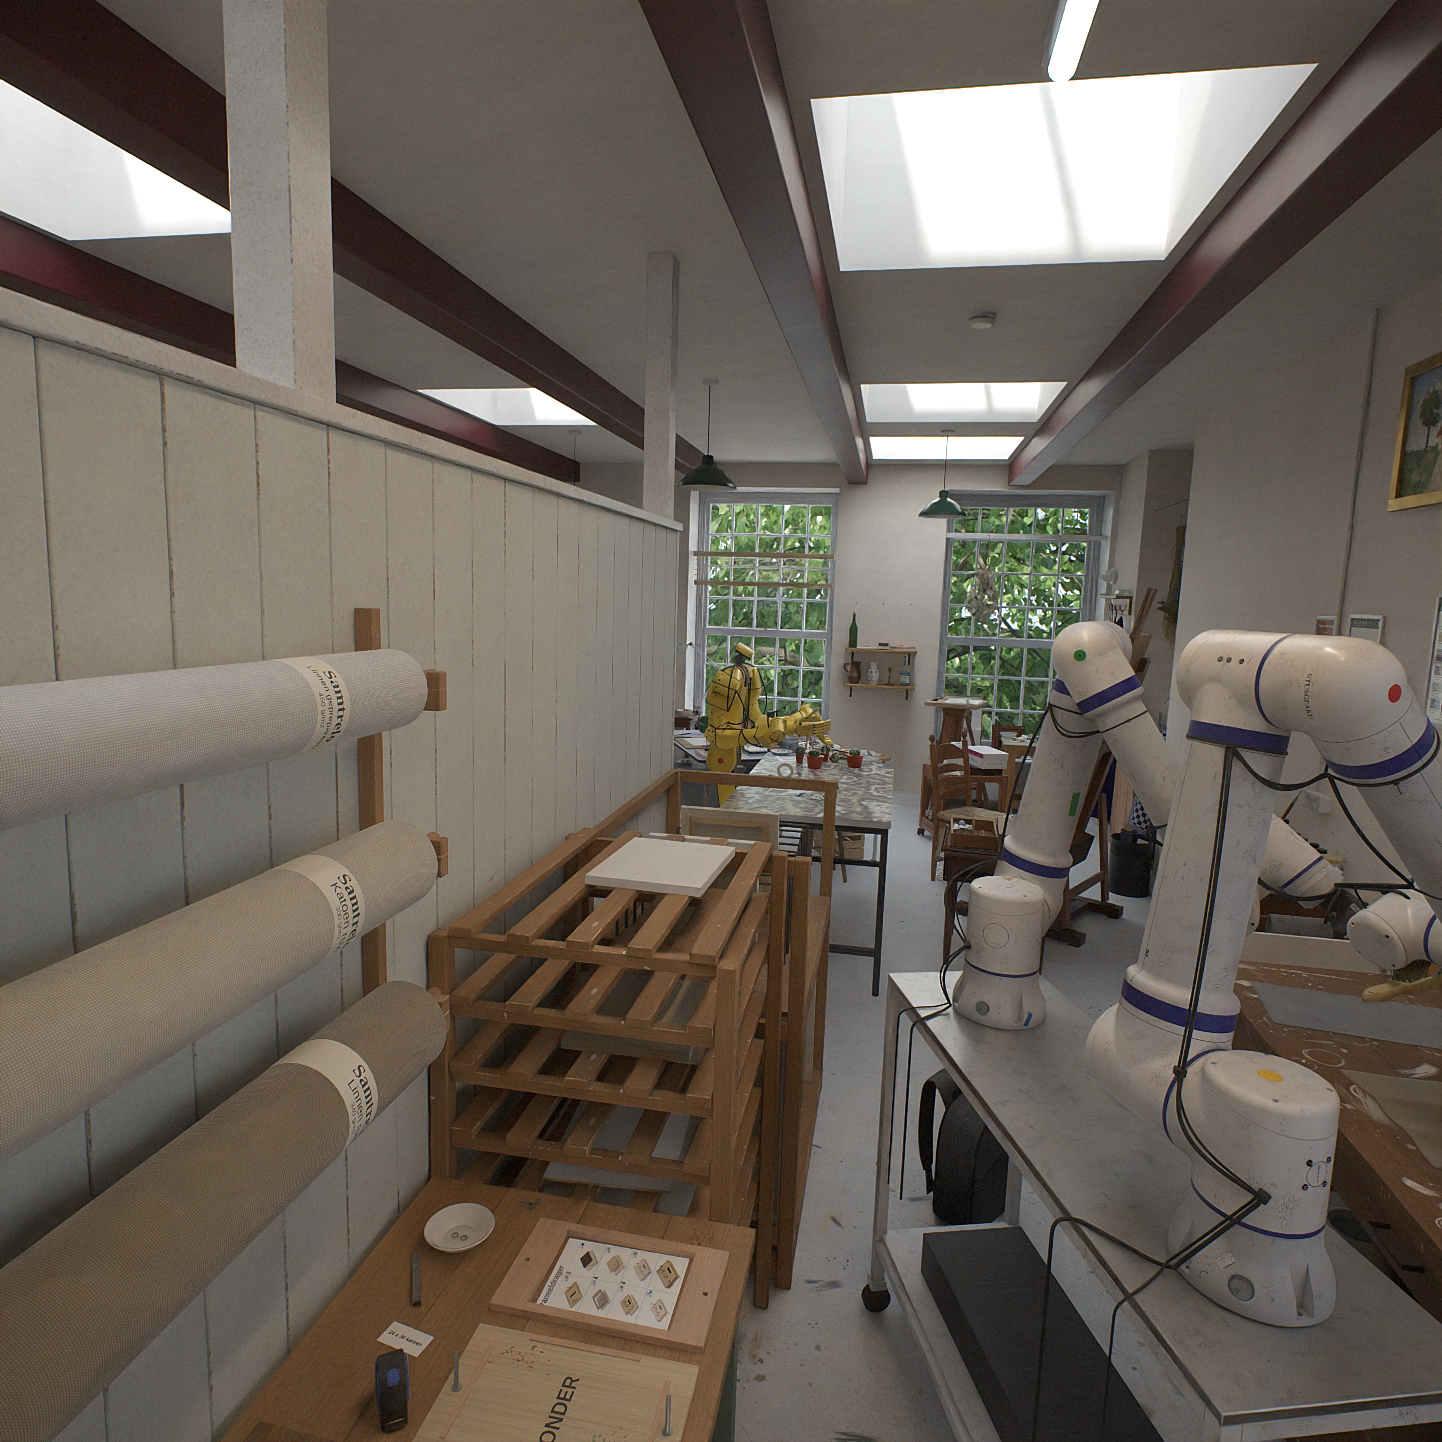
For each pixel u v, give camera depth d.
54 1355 0.710
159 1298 0.803
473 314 3.354
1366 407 3.359
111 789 0.751
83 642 0.880
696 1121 2.054
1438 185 2.353
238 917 0.921
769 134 1.864
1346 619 3.428
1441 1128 1.610
